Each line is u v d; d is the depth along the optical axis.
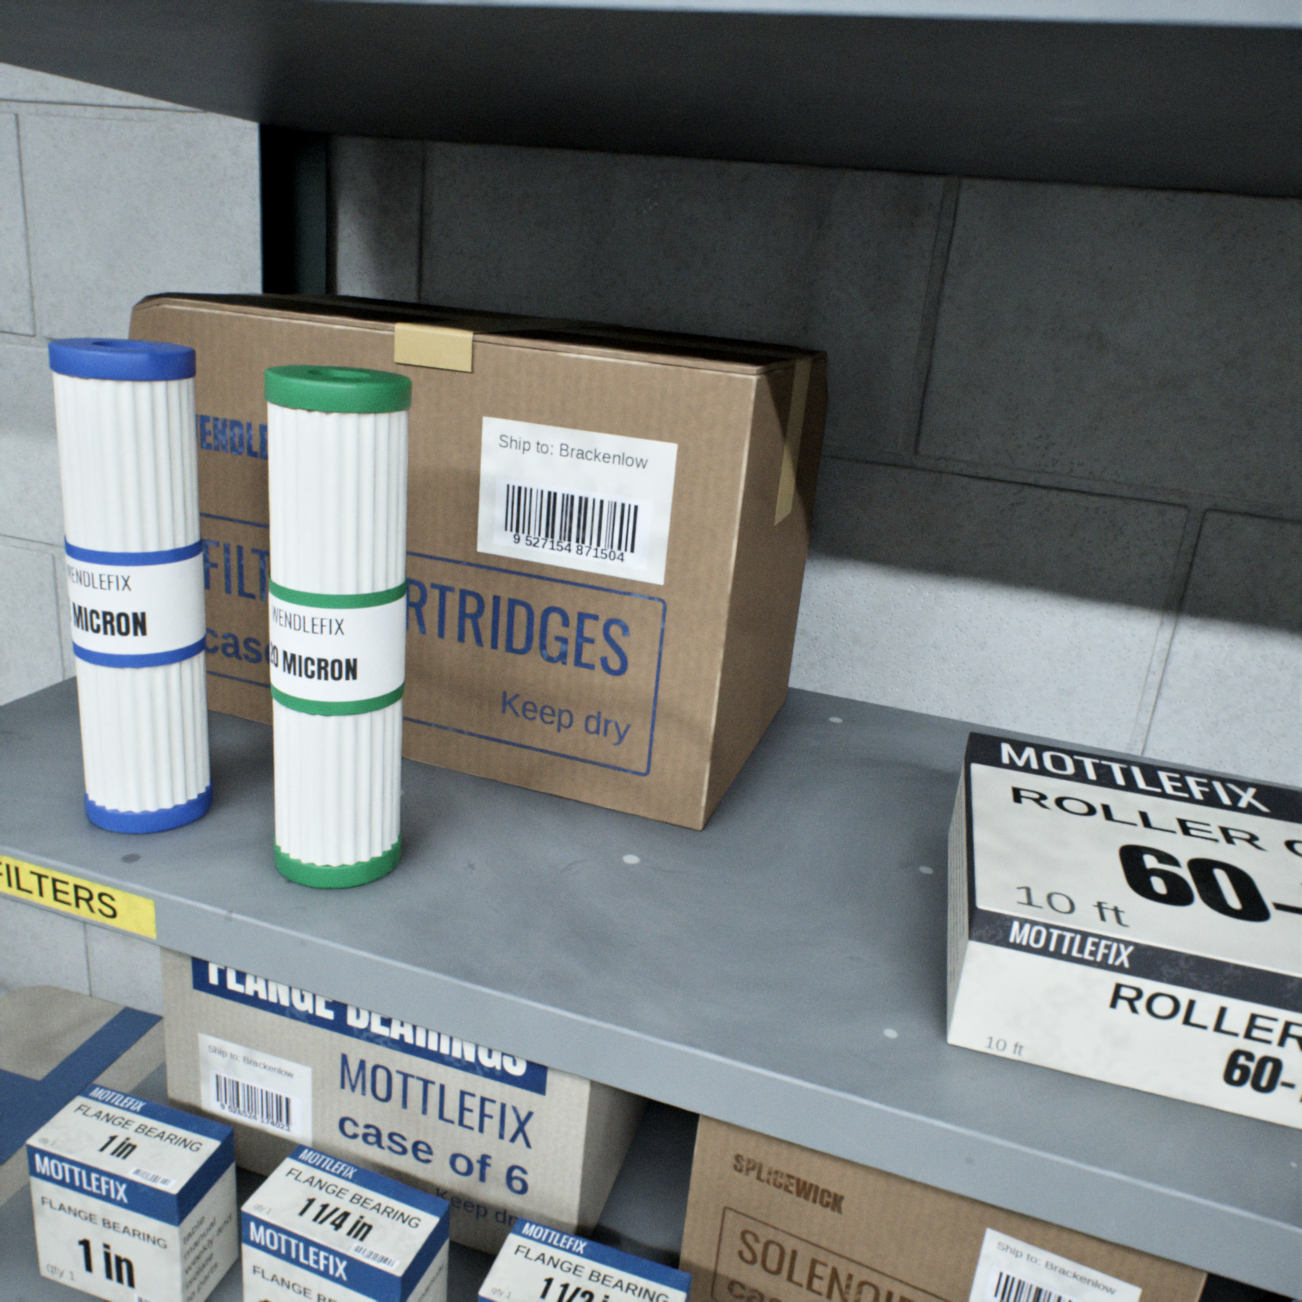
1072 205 0.739
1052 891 0.474
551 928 0.536
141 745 0.570
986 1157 0.432
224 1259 0.760
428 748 0.688
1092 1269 0.633
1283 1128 0.448
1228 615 0.779
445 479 0.632
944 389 0.797
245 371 0.656
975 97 0.451
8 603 1.144
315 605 0.502
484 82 0.536
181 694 0.575
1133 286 0.741
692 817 0.639
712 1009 0.488
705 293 0.831
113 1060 1.141
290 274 0.923
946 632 0.846
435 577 0.652
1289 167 0.564
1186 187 0.693
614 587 0.615
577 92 0.539
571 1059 0.483
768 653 0.741
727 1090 0.461
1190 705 0.805
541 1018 0.482
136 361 0.508
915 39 0.358
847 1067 0.460
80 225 0.988
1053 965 0.456
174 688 0.570
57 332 1.028
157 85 0.671
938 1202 0.664
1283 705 0.785
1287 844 0.537
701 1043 0.466
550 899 0.560
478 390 0.609
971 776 0.582
